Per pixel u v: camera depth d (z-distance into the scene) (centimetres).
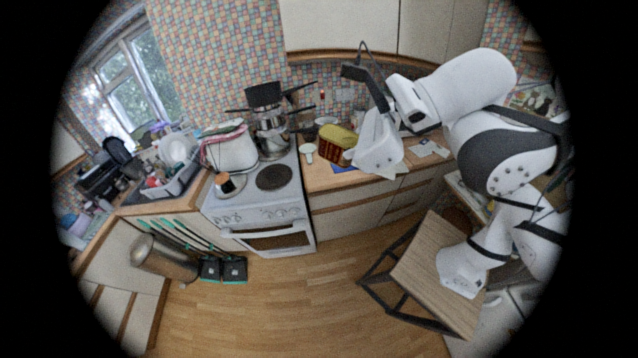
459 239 35.8
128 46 36.6
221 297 75.8
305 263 103.1
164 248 65.2
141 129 63.9
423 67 50.1
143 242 51.3
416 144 71.9
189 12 33.8
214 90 68.5
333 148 30.9
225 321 60.9
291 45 41.6
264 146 73.5
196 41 45.8
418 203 99.7
